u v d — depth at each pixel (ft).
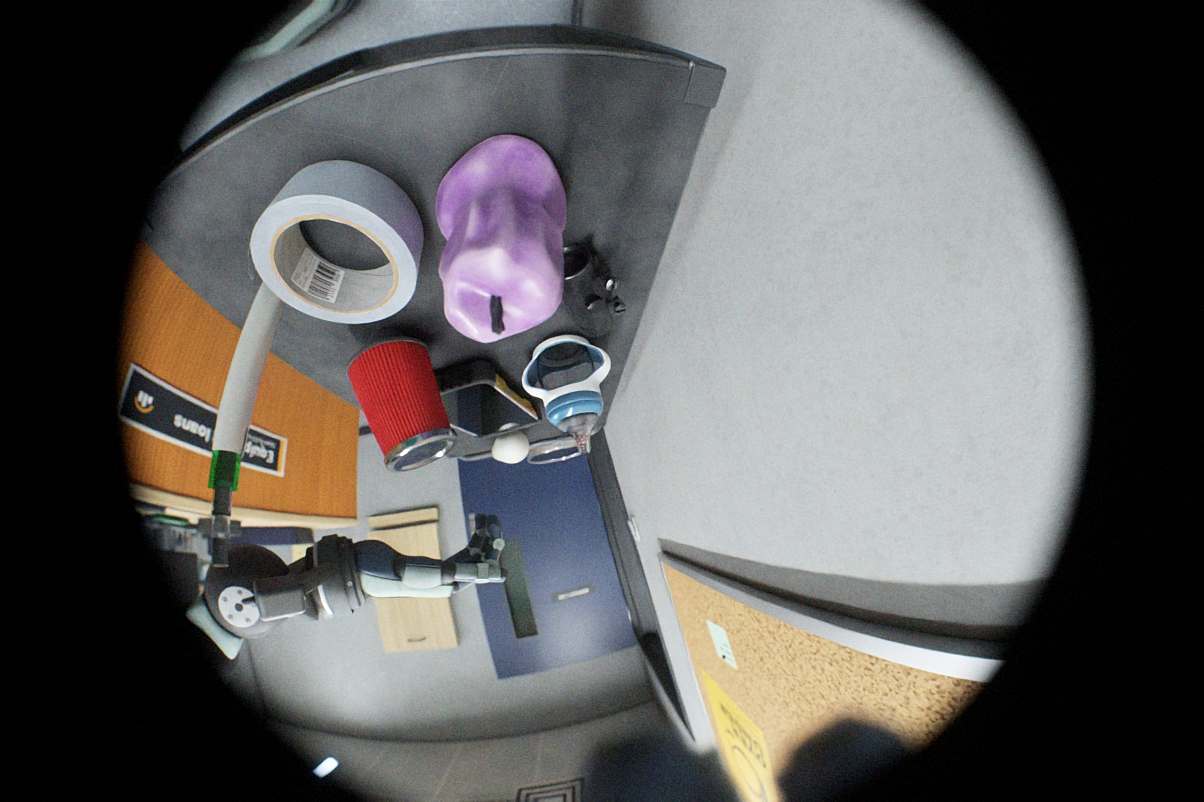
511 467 6.493
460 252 0.373
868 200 0.401
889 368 0.444
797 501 0.744
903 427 0.426
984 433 0.272
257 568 0.343
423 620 4.809
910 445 0.412
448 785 2.304
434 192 0.528
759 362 0.835
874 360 0.474
